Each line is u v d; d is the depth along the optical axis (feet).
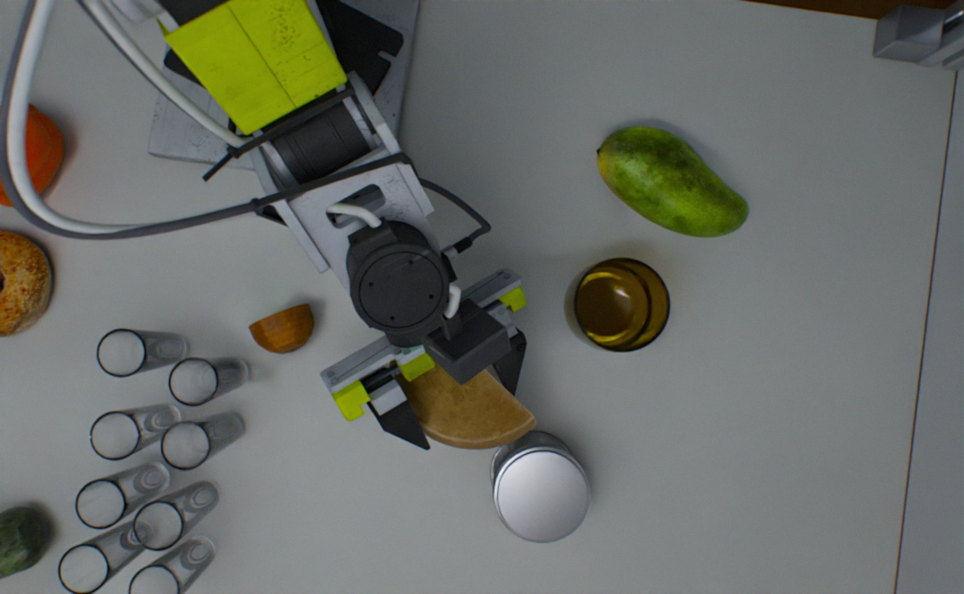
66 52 2.105
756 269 2.073
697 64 2.105
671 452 2.046
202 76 1.116
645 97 2.100
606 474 2.042
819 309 2.068
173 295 2.067
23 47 0.894
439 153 2.090
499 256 2.074
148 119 2.094
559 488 1.774
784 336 2.063
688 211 1.921
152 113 2.095
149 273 2.071
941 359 1.977
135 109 2.096
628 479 2.041
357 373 1.592
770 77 2.103
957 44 1.941
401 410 1.630
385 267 1.259
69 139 2.091
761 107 2.099
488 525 2.034
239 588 2.024
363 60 2.015
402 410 1.632
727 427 2.050
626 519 2.036
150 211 2.080
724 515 2.036
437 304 1.318
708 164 2.089
